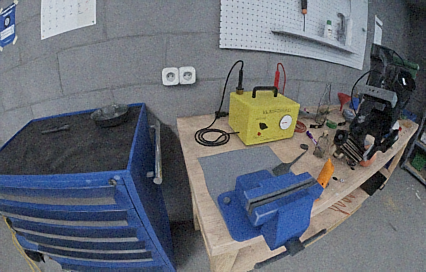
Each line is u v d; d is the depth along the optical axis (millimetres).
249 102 553
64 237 326
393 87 231
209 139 626
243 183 336
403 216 844
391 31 987
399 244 618
